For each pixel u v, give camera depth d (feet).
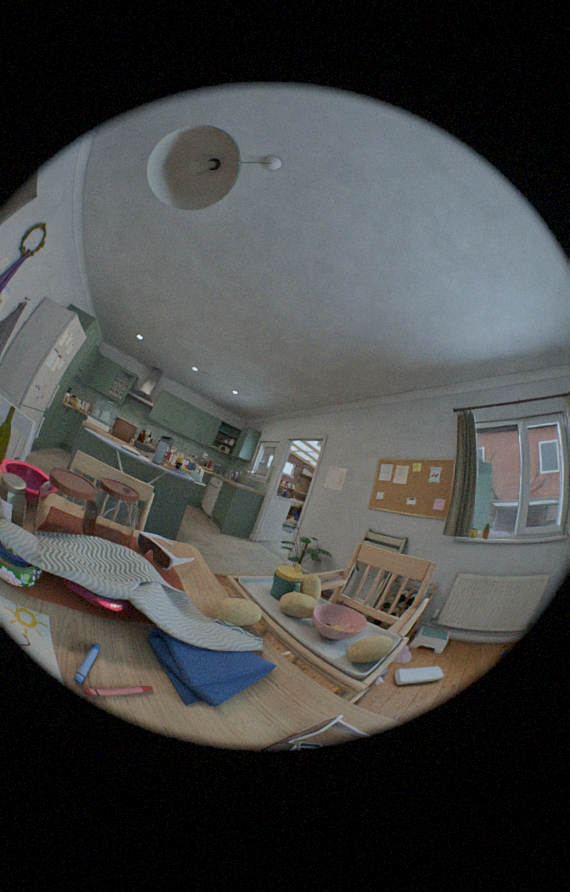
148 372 13.658
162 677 0.218
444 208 1.196
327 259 3.570
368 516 6.056
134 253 4.257
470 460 3.825
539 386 2.160
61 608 0.258
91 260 4.379
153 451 6.107
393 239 2.458
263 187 2.220
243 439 14.515
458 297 2.726
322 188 1.984
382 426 7.382
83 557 0.577
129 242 3.799
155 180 0.864
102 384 10.782
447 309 3.184
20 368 3.213
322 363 7.330
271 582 1.623
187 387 15.070
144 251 4.194
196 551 1.839
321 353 6.828
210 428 15.100
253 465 13.934
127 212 2.693
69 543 0.580
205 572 1.448
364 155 0.973
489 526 2.575
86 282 5.576
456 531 3.246
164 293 6.017
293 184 2.044
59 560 0.391
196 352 9.580
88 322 6.207
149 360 12.402
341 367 7.125
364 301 4.259
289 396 10.869
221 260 4.346
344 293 4.288
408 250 2.508
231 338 7.698
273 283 4.728
